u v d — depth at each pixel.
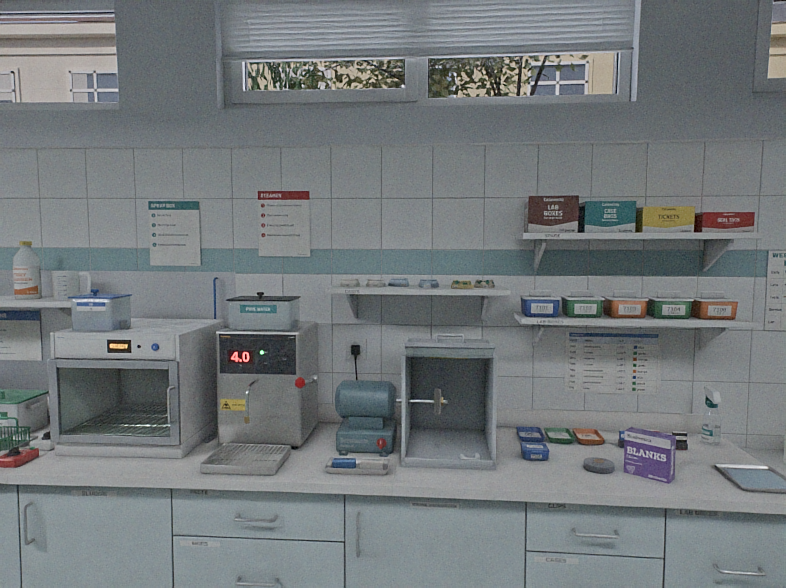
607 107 2.200
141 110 2.349
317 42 2.294
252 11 2.297
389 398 2.026
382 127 2.275
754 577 1.723
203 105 2.326
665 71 2.173
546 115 2.220
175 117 2.340
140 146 2.358
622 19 2.190
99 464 1.924
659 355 2.254
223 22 2.321
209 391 2.190
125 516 1.873
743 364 2.237
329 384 2.378
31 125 2.391
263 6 2.294
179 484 1.806
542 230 2.058
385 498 1.796
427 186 2.279
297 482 1.774
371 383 2.066
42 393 2.302
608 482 1.786
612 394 2.287
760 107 2.156
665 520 1.738
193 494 1.847
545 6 2.213
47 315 2.454
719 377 2.248
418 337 2.331
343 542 1.824
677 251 2.222
